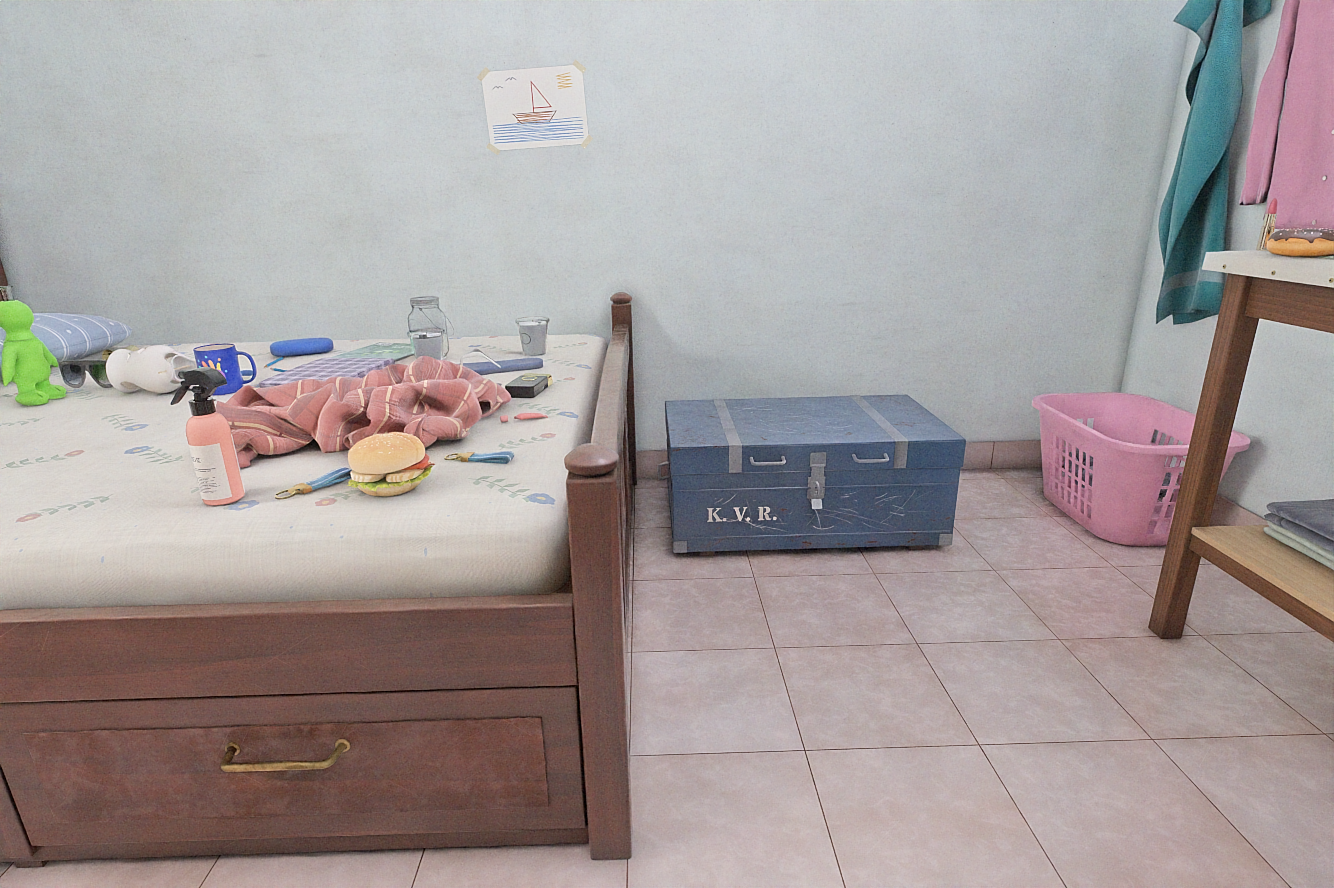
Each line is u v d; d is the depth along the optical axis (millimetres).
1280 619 1634
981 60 2130
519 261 2286
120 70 2093
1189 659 1505
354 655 967
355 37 2078
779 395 2443
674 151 2192
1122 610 1682
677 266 2301
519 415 1398
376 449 1031
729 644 1589
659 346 2382
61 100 2115
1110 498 1954
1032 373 2436
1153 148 2217
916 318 2369
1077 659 1513
